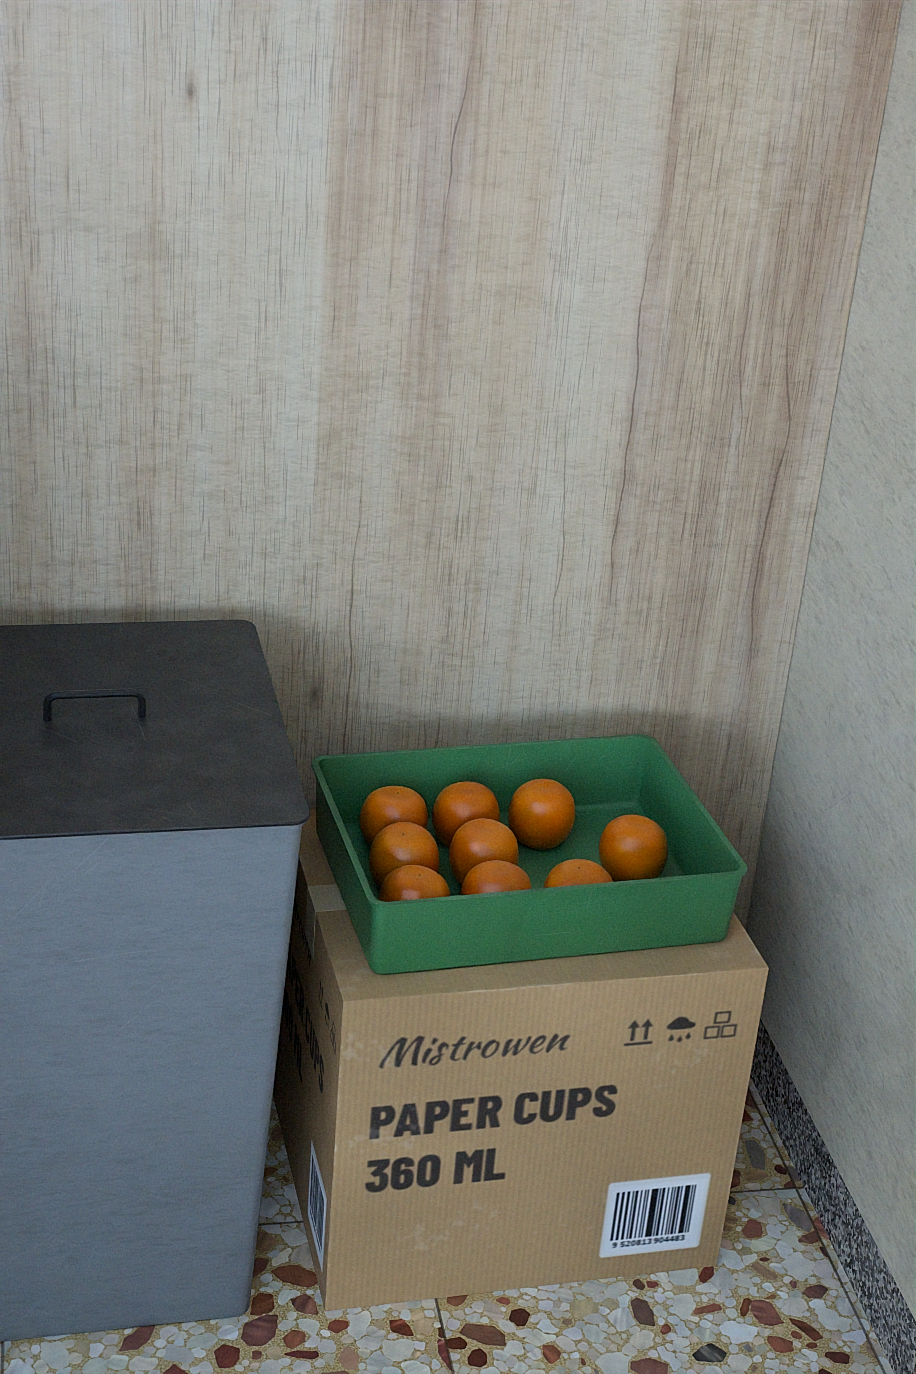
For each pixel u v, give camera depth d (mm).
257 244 2038
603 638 2323
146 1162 1989
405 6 1957
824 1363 2132
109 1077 1925
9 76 1921
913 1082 2064
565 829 2201
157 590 2194
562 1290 2197
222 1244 2066
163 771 1878
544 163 2053
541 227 2083
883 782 2124
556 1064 2058
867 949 2175
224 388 2102
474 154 2035
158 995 1888
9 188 1969
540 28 1990
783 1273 2246
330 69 1971
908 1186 2081
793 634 2366
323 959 2058
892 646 2095
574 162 2058
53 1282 2043
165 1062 1931
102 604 2190
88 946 1843
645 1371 2103
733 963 2066
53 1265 2031
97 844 1790
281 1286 2171
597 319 2141
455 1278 2164
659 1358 2120
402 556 2228
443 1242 2136
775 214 2122
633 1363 2111
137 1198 2010
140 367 2076
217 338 2076
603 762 2293
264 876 1845
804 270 2157
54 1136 1948
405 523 2210
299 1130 2257
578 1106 2091
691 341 2172
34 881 1795
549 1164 2119
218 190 2006
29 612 2180
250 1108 1982
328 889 2130
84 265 2017
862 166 2115
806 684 2337
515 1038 2030
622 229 2100
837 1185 2272
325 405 2131
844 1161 2250
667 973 2041
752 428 2233
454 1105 2052
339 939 2051
